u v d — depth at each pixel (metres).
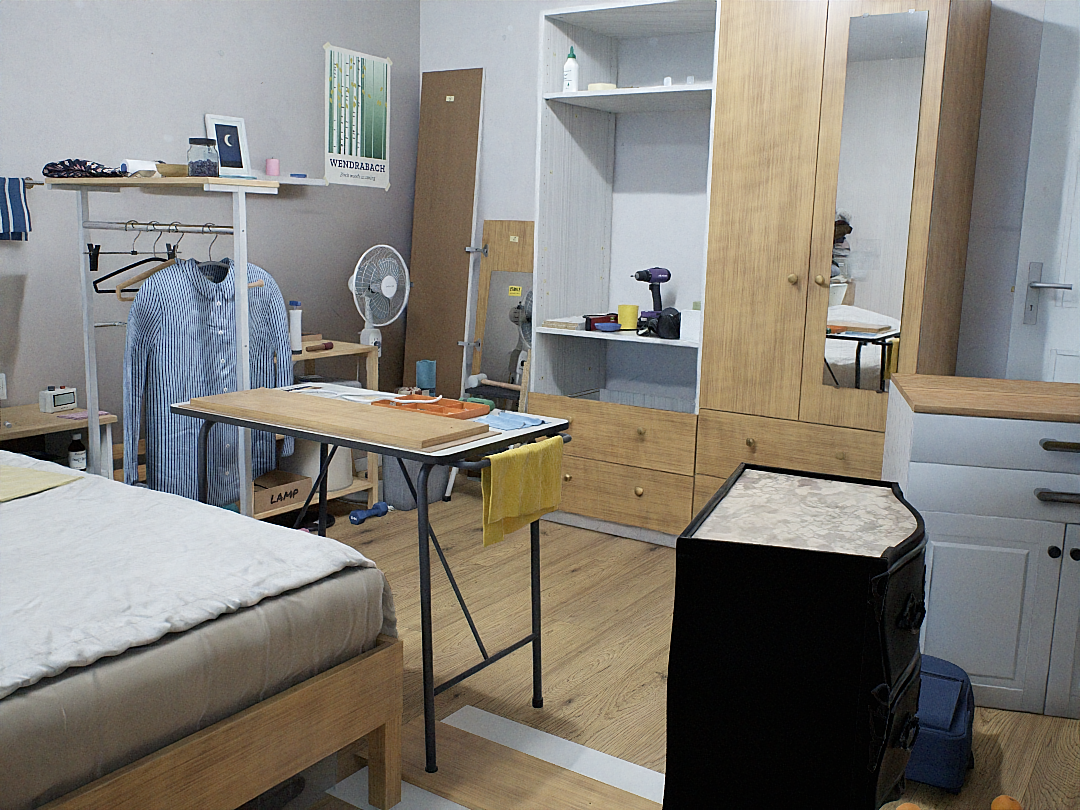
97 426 3.222
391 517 4.194
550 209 4.063
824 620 1.344
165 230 2.884
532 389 4.122
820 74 3.298
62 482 2.377
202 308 2.768
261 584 1.816
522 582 3.475
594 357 4.489
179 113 3.886
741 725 1.385
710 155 3.566
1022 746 2.447
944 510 2.587
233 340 2.865
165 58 3.808
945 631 2.634
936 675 2.384
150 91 3.773
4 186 3.305
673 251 4.342
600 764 2.309
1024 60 3.508
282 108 4.298
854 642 1.333
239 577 1.819
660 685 2.722
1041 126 3.377
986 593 2.594
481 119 4.781
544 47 3.897
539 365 4.130
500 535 2.206
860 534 1.441
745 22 3.414
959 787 2.181
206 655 1.657
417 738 2.373
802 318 3.436
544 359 4.156
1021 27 3.500
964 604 2.611
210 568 1.851
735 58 3.450
